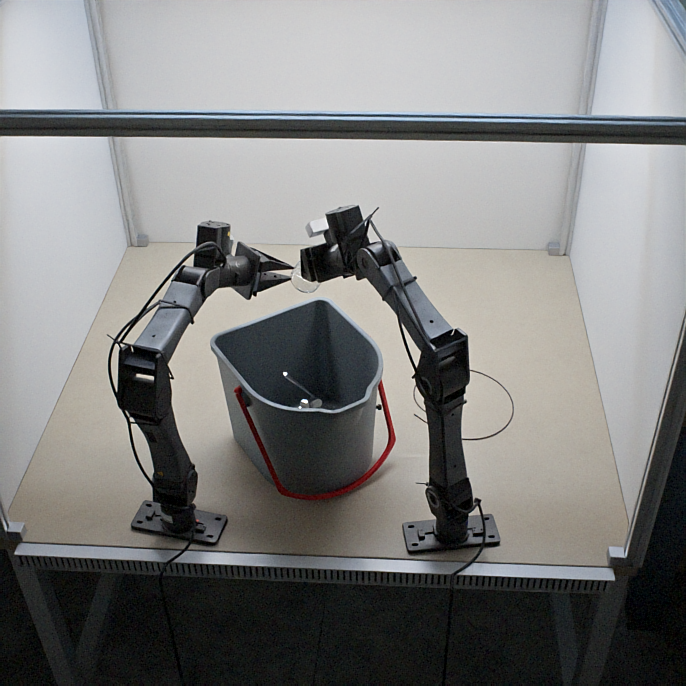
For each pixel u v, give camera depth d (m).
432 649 2.632
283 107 2.509
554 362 2.328
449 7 2.316
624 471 1.973
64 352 2.283
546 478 2.022
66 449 2.114
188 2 2.348
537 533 1.903
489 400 2.222
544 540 1.889
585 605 2.739
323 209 2.695
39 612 2.071
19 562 1.965
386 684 2.548
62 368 2.272
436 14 2.329
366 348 2.002
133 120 1.312
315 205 2.688
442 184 2.621
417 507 1.963
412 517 1.942
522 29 2.338
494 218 2.677
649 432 1.782
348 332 2.053
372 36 2.374
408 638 2.661
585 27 2.324
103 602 2.503
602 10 2.266
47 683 2.562
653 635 2.654
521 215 2.665
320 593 2.788
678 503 2.338
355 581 1.867
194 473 1.869
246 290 1.927
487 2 2.302
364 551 1.874
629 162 1.998
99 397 2.252
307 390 2.145
